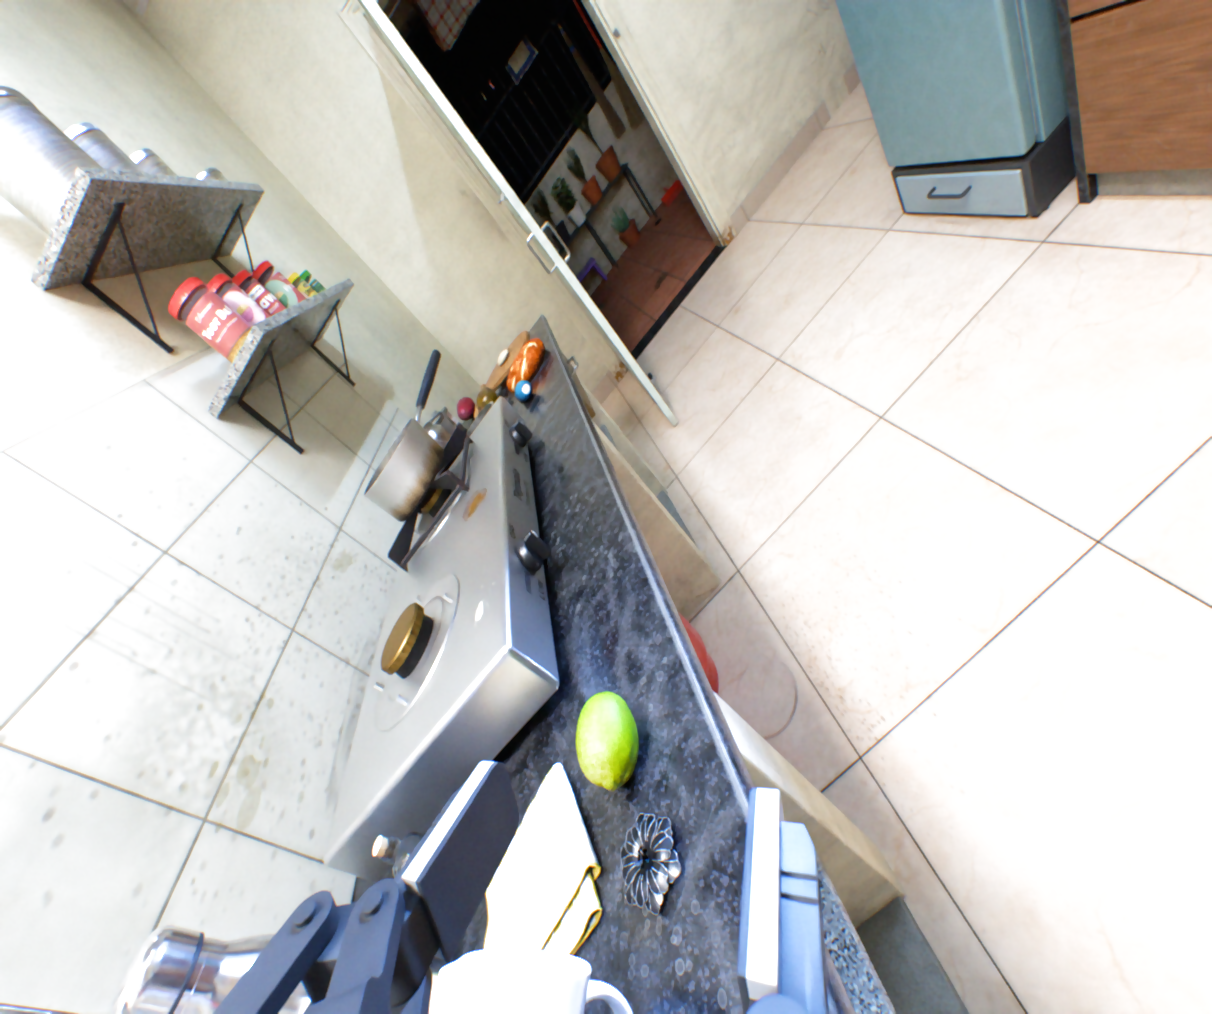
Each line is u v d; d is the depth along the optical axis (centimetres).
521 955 27.0
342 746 74.7
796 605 128.6
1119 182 112.8
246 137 210.0
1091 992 62.3
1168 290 96.6
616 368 299.3
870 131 223.6
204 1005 26.3
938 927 77.0
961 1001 70.0
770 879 8.3
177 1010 25.6
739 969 7.2
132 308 93.6
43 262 77.0
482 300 265.7
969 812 81.3
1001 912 72.4
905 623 105.1
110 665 55.6
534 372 130.6
